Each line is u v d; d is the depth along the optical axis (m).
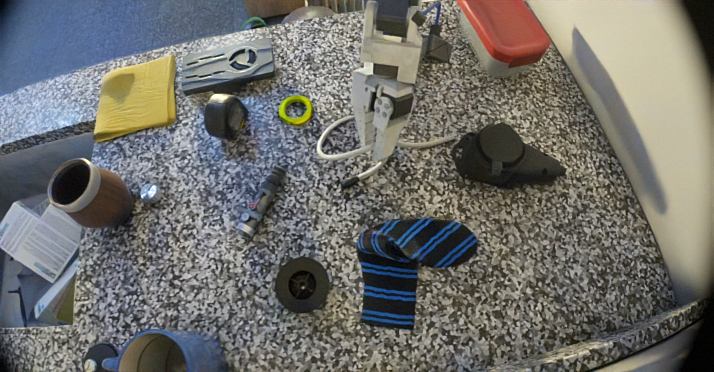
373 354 0.372
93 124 0.540
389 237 0.379
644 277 0.384
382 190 0.452
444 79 0.522
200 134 0.504
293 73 0.543
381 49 0.326
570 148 0.463
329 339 0.381
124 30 1.943
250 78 0.516
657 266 0.387
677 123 0.344
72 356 0.380
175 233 0.442
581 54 0.488
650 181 0.402
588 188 0.437
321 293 0.381
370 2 0.313
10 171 0.601
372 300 0.392
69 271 0.545
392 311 0.386
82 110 0.541
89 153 0.610
